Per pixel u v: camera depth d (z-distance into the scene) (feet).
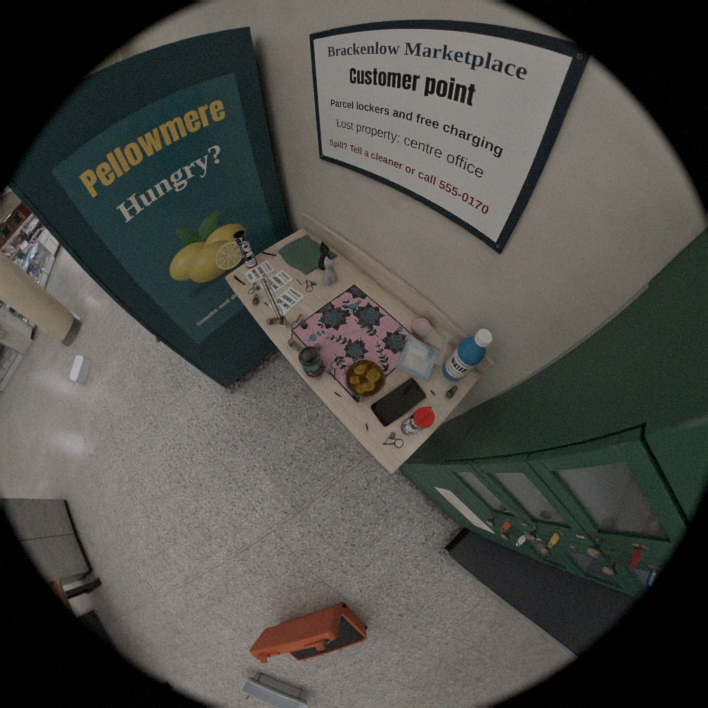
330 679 2.122
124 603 2.361
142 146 1.151
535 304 1.393
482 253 1.522
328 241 3.006
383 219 2.090
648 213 0.403
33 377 5.437
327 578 3.669
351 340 2.475
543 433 0.926
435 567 3.694
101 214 1.286
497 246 1.343
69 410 4.948
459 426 2.740
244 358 4.989
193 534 3.914
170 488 4.361
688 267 0.276
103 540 3.232
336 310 2.630
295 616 3.146
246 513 4.278
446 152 1.123
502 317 1.737
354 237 2.646
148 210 1.717
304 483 4.618
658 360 0.363
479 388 2.587
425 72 0.721
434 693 1.670
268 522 4.218
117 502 3.925
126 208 1.488
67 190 0.817
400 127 1.187
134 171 1.281
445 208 1.470
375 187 1.856
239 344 4.561
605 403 0.583
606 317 0.927
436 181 1.354
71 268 8.971
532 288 1.342
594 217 0.690
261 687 1.616
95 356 5.914
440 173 1.281
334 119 1.469
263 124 1.866
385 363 2.368
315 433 5.075
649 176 0.305
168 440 4.883
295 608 3.259
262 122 1.836
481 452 1.489
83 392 5.295
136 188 1.430
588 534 0.645
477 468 1.431
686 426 0.174
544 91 0.414
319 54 0.915
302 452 4.900
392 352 2.417
